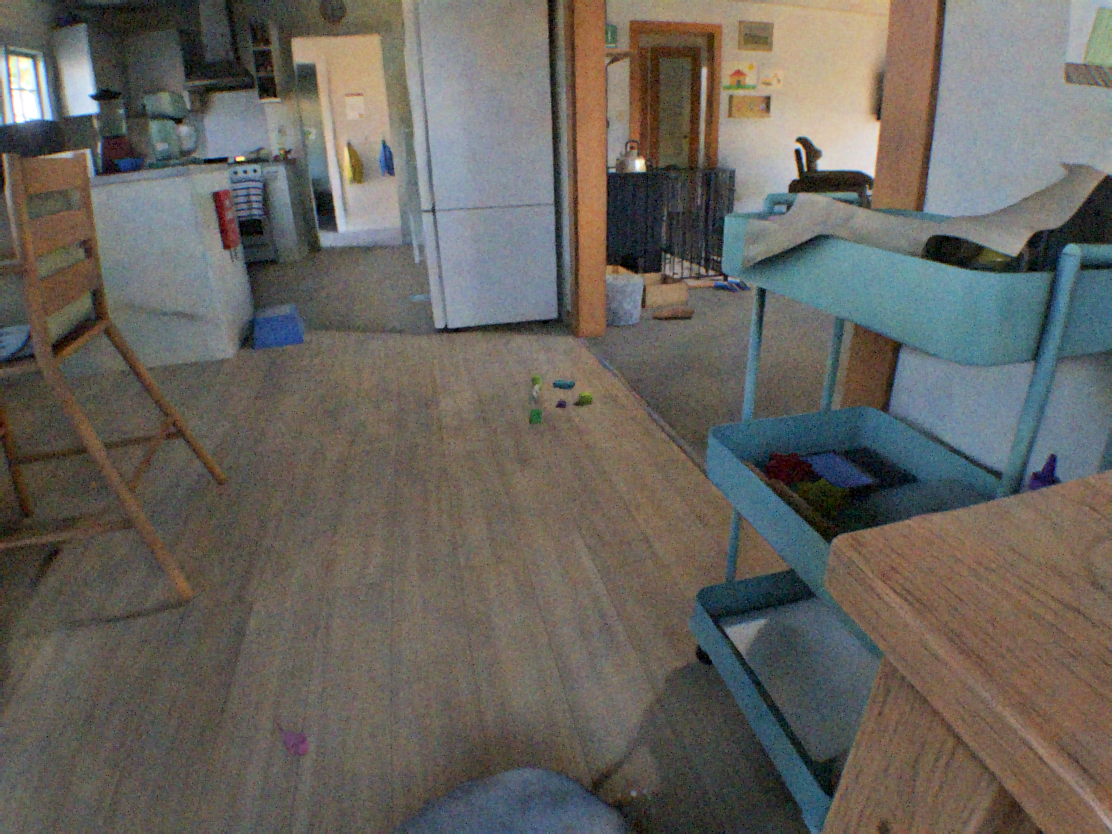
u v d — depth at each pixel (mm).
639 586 1280
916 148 825
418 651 1130
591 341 2914
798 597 1094
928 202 842
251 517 1572
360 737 953
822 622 1029
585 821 709
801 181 5860
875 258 510
